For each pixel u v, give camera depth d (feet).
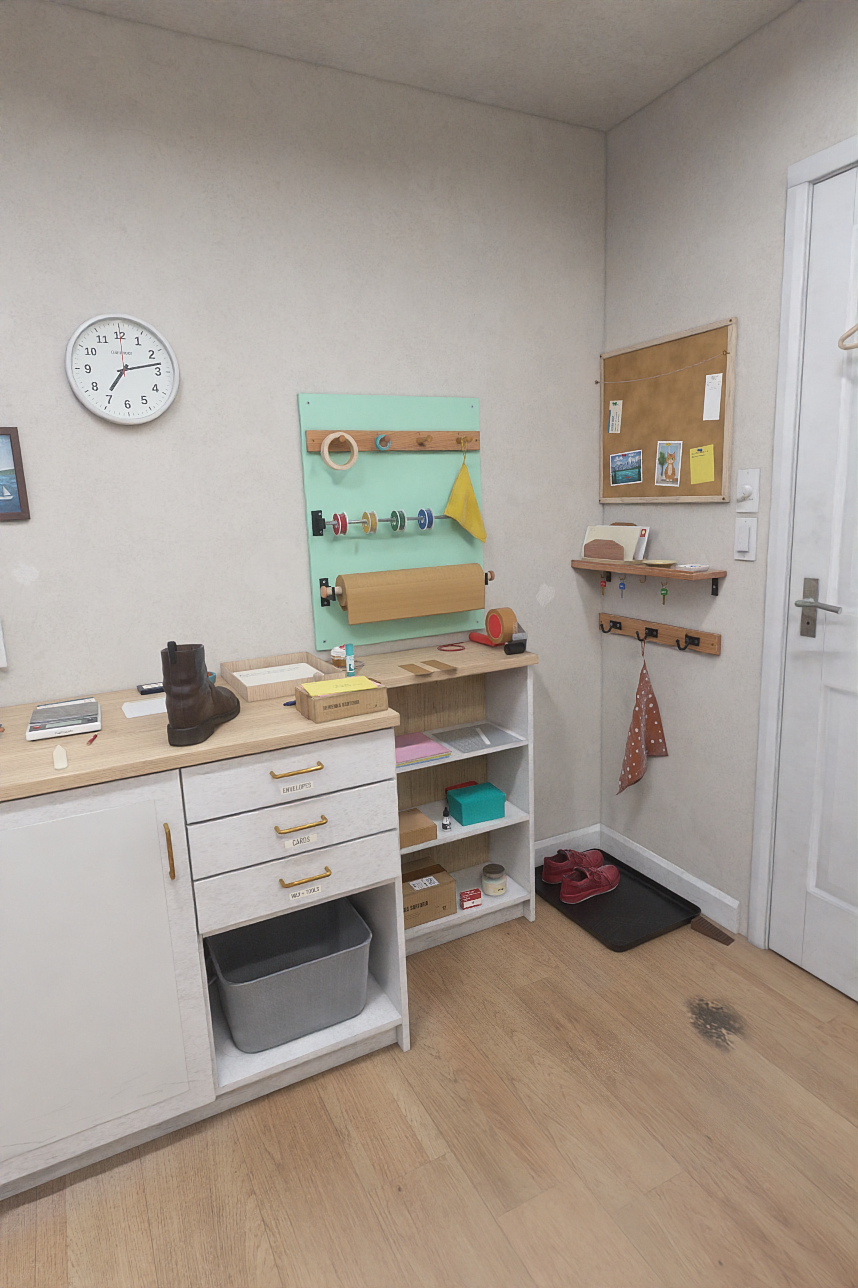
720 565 6.876
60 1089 4.590
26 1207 4.669
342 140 6.311
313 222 6.309
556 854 8.419
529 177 7.169
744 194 6.171
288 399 6.452
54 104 5.348
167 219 5.799
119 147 5.574
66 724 5.014
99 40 5.410
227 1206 4.625
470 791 7.321
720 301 6.514
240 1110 5.350
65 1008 4.524
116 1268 4.274
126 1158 4.992
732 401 6.496
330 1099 5.417
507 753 7.538
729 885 7.267
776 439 6.139
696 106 6.483
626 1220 4.440
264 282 6.205
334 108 6.239
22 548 5.705
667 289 7.028
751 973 6.626
